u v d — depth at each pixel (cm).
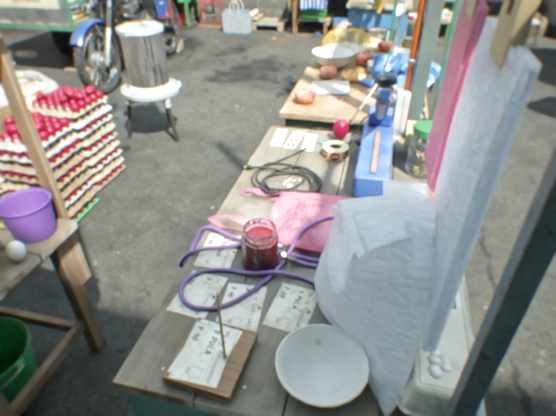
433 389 50.6
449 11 520.8
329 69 162.9
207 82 386.4
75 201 211.8
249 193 99.3
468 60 50.8
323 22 562.3
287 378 57.3
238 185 102.2
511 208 221.9
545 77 391.9
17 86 101.5
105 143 237.9
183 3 591.4
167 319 68.9
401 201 52.9
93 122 224.3
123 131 301.8
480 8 49.0
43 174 115.3
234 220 85.7
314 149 117.4
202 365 59.7
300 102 143.9
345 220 48.0
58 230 119.1
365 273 49.9
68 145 201.5
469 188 37.5
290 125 142.7
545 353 149.7
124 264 188.4
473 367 37.1
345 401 52.5
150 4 398.1
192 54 461.4
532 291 31.0
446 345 55.6
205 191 236.9
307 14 543.0
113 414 132.3
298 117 138.2
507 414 131.8
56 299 171.6
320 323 68.1
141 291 175.0
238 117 321.0
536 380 141.2
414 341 50.1
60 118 212.8
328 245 62.4
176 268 186.2
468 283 177.8
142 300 171.0
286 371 58.4
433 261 49.0
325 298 62.4
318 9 511.7
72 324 139.6
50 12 366.3
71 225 121.3
